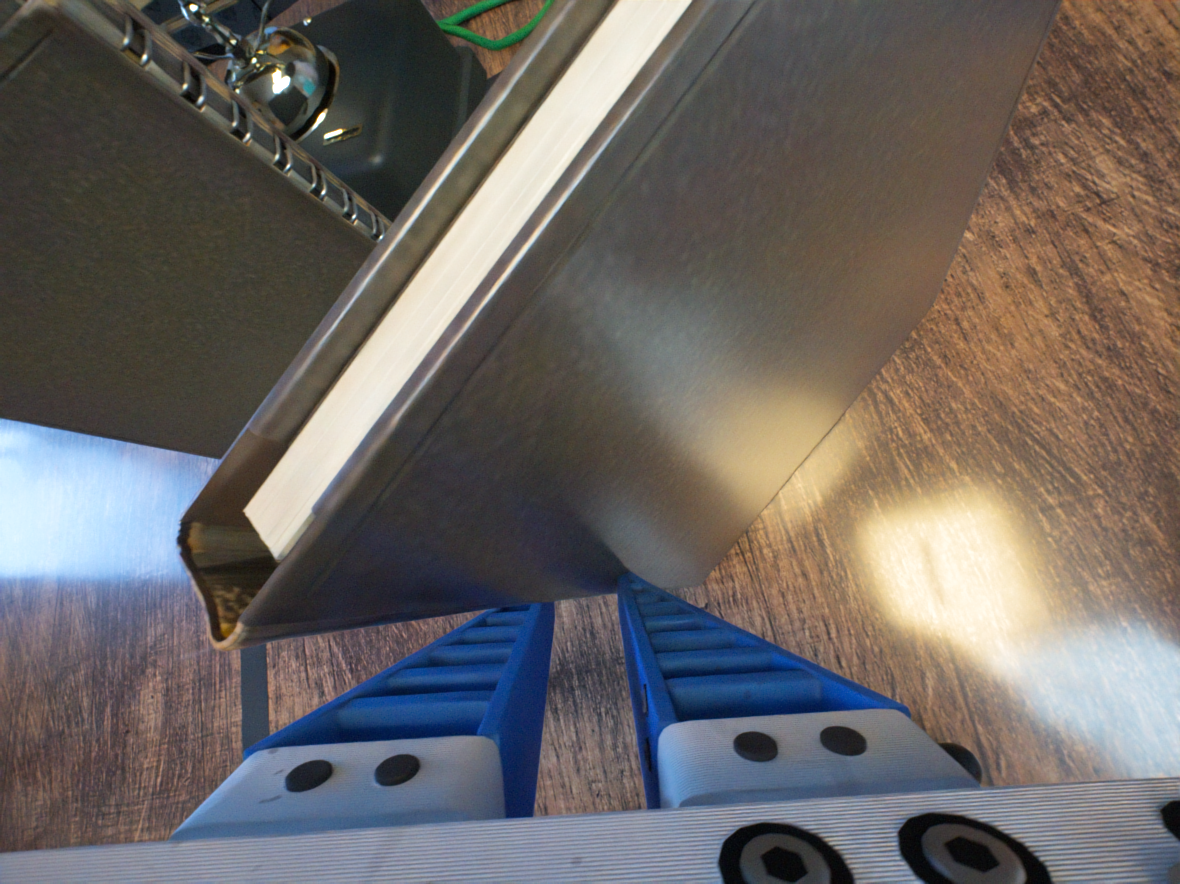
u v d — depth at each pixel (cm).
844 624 24.5
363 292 6.0
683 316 8.3
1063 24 26.1
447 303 6.0
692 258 7.4
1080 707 21.0
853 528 25.1
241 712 36.4
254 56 31.3
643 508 12.7
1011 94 13.5
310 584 5.9
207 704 37.6
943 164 13.0
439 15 43.3
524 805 7.8
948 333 25.3
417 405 5.4
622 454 9.9
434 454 6.1
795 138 7.4
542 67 5.8
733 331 10.1
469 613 31.6
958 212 17.3
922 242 16.4
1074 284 23.8
